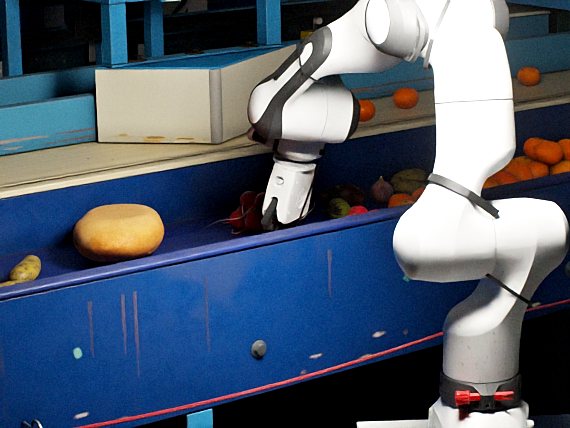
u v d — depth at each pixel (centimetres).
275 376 257.5
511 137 216.1
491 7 224.1
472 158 214.0
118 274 235.6
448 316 222.6
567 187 289.9
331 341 263.1
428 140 342.5
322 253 258.4
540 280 219.3
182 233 298.6
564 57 399.8
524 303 218.9
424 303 273.9
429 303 274.6
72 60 403.5
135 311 239.0
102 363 237.3
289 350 258.2
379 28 219.9
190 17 391.5
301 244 255.4
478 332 217.7
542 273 218.4
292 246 254.4
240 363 252.7
